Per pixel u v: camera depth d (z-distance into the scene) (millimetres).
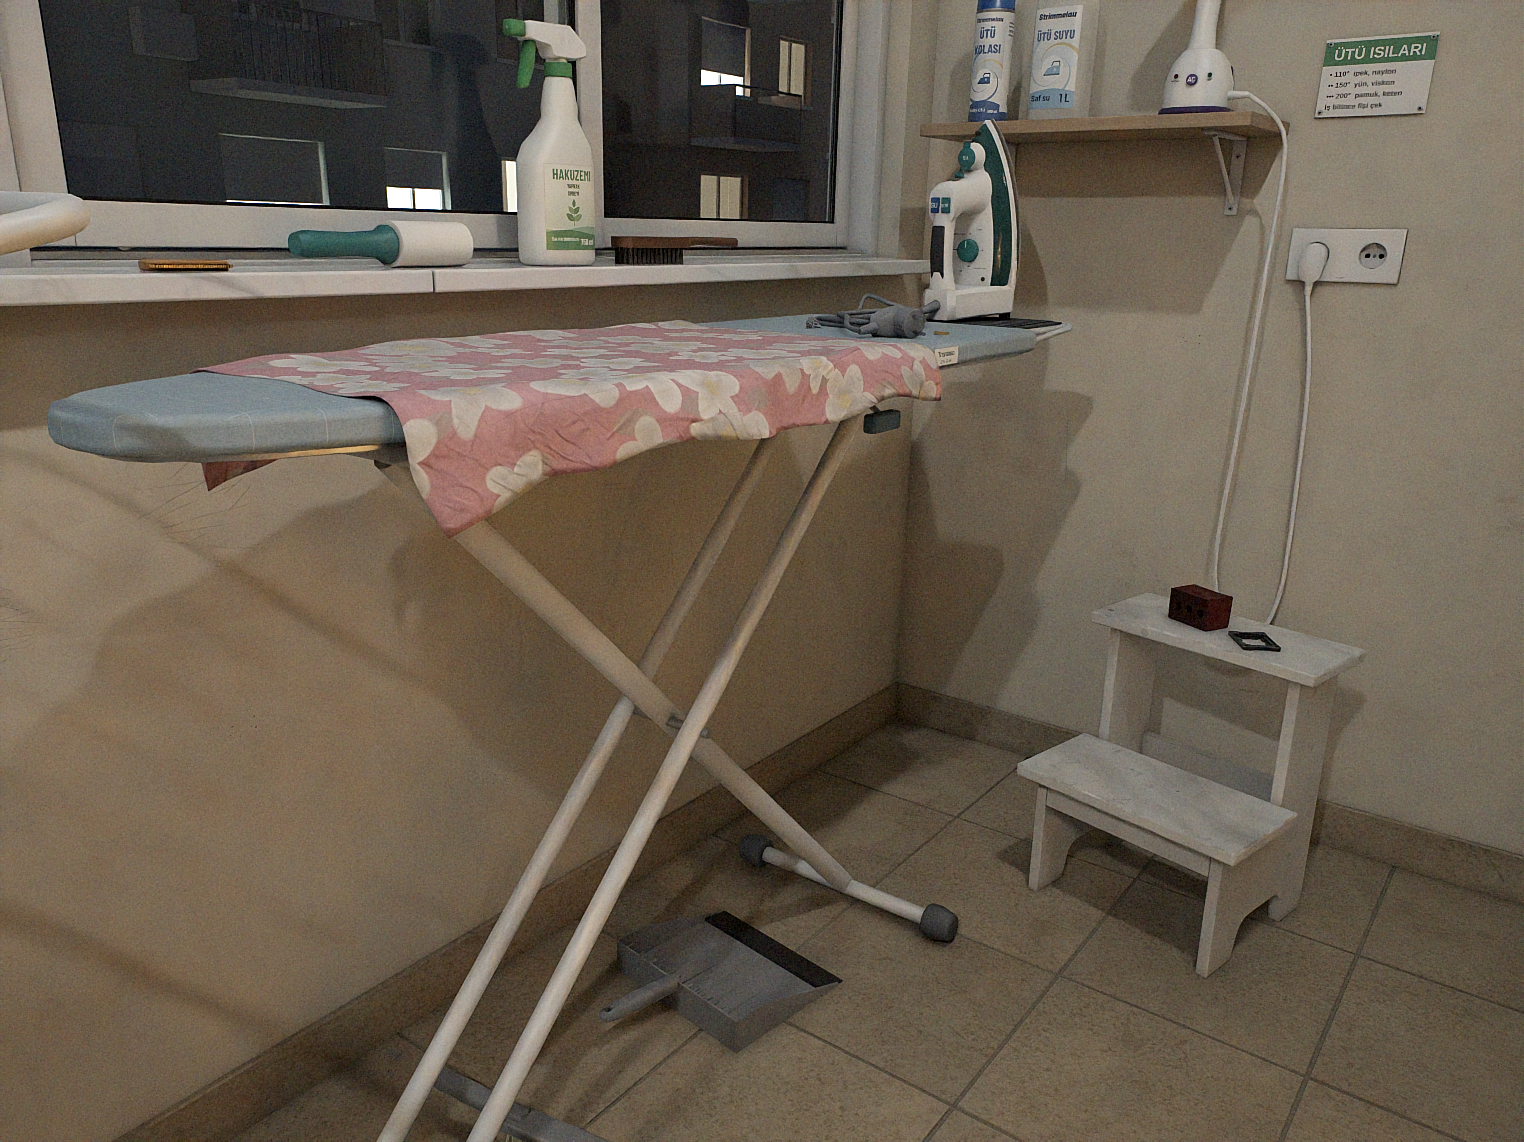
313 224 1300
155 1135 1288
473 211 1479
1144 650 1963
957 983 1671
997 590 2358
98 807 1176
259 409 815
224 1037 1344
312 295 1175
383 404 856
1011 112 2134
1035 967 1715
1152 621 1859
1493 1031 1610
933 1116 1422
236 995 1346
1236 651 1735
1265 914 1862
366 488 1356
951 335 1506
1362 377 1890
